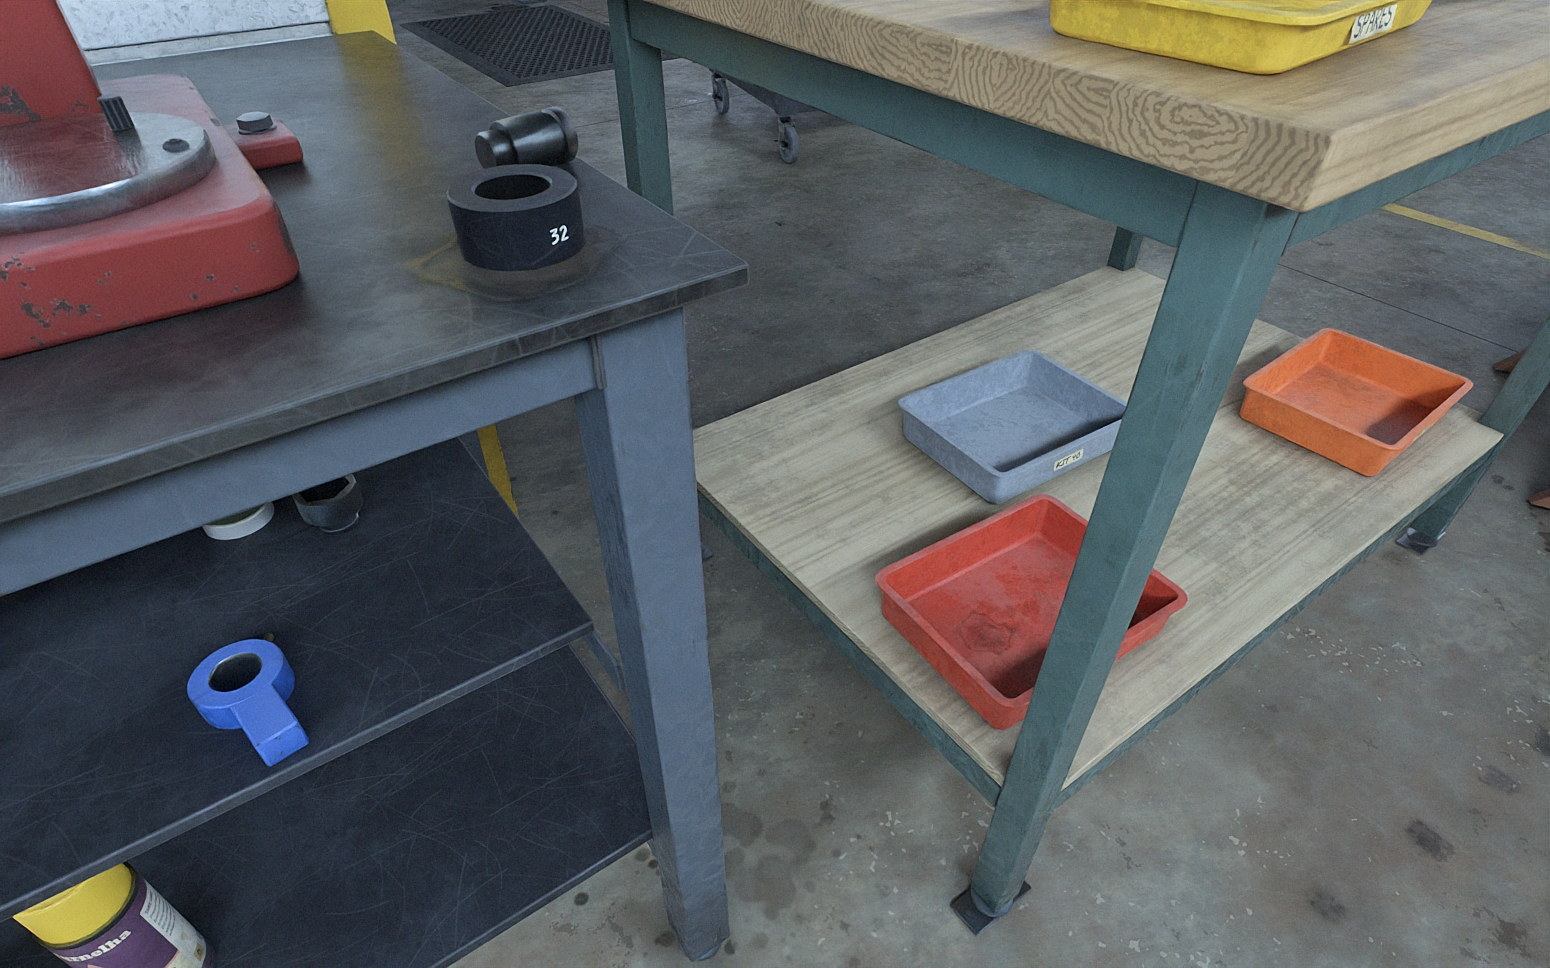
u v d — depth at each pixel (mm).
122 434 295
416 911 754
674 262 400
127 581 683
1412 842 1017
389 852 795
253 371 326
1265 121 378
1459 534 1434
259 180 382
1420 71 434
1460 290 2125
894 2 573
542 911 956
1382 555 1395
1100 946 926
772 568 1077
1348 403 1309
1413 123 395
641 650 566
